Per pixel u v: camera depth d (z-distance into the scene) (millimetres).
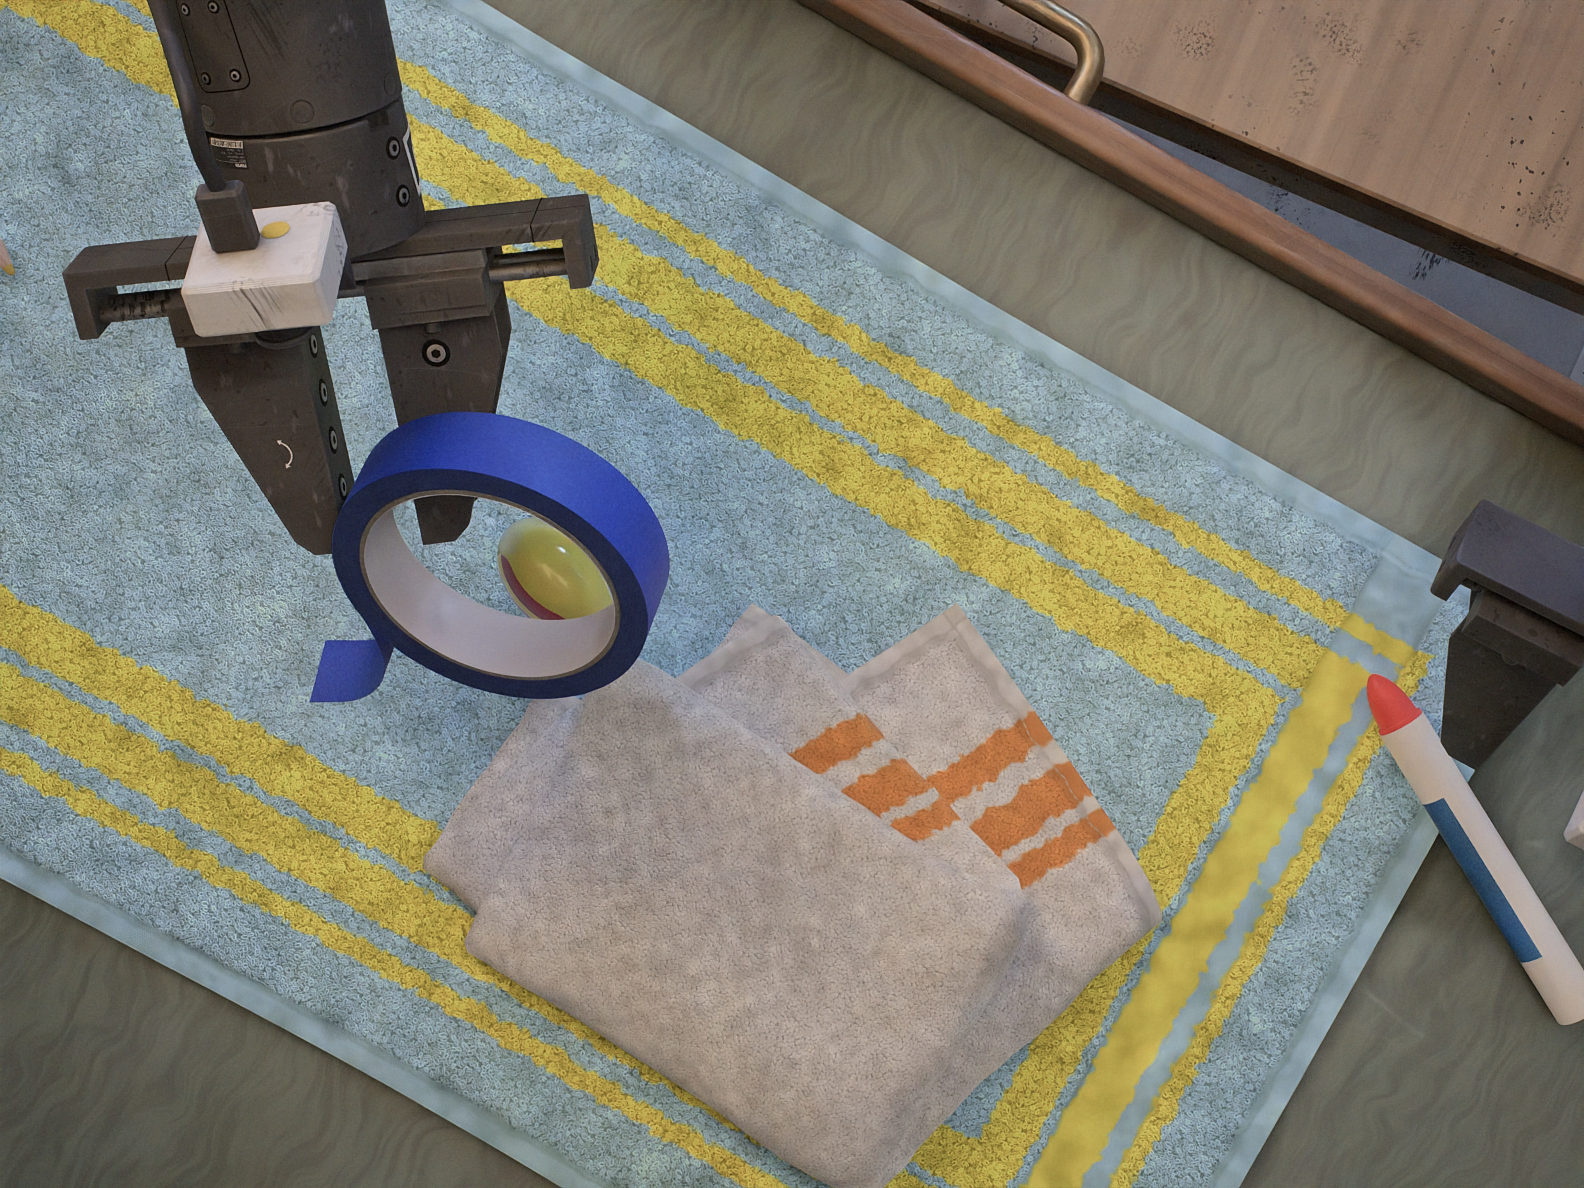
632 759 902
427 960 924
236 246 675
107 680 929
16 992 927
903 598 931
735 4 947
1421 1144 925
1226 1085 921
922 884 882
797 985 885
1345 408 939
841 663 929
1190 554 932
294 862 926
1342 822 926
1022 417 934
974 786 917
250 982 923
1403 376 940
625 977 892
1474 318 1433
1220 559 932
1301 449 939
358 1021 922
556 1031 922
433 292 738
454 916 925
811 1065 882
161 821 926
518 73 942
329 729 928
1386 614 931
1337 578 931
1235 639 930
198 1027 926
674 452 934
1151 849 926
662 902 888
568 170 940
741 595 931
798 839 889
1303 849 926
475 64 942
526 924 901
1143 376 940
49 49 942
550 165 940
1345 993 923
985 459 934
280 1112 925
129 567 931
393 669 929
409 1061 922
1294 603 931
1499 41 1002
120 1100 925
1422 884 930
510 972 906
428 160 940
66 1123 925
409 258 742
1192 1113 921
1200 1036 922
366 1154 924
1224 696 929
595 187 939
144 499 932
